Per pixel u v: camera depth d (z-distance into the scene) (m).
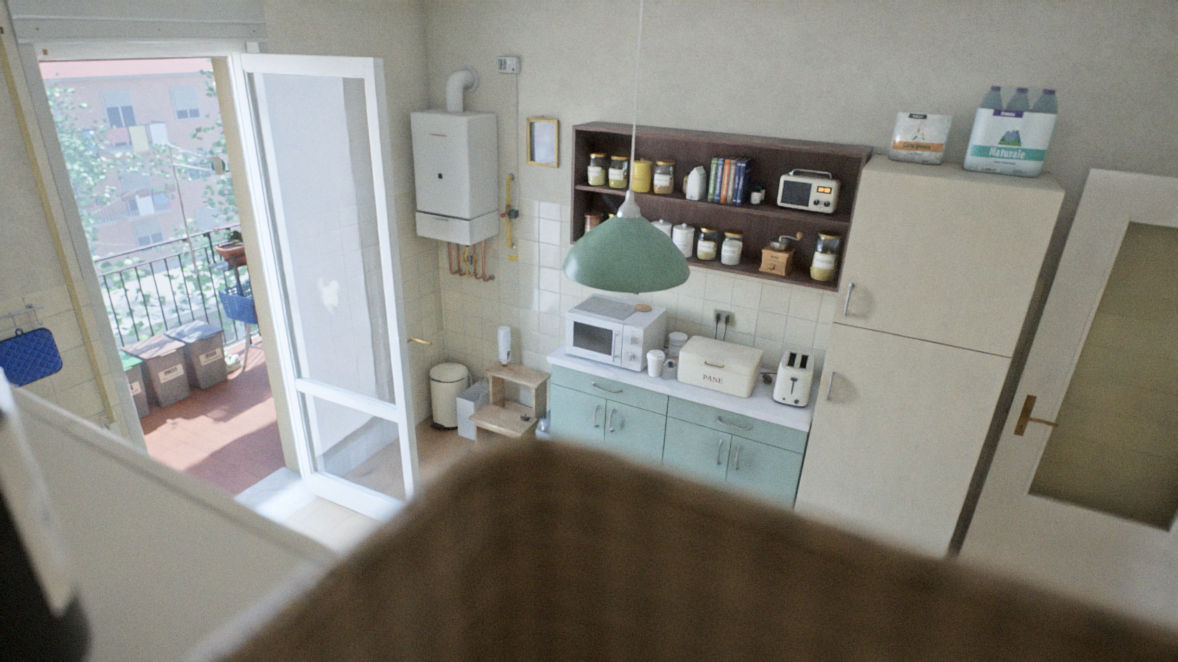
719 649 0.254
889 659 0.222
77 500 0.486
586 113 3.531
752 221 3.282
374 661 0.218
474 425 4.249
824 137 3.019
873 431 2.904
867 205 2.588
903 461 2.888
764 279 3.389
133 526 0.463
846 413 2.934
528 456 0.264
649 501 0.252
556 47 3.477
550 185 3.794
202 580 0.420
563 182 3.747
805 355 3.281
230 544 0.450
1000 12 2.550
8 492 0.303
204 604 0.402
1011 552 3.111
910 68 2.762
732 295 3.503
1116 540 2.868
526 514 0.275
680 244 3.314
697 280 3.568
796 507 0.231
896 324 2.697
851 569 0.221
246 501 3.769
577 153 3.383
